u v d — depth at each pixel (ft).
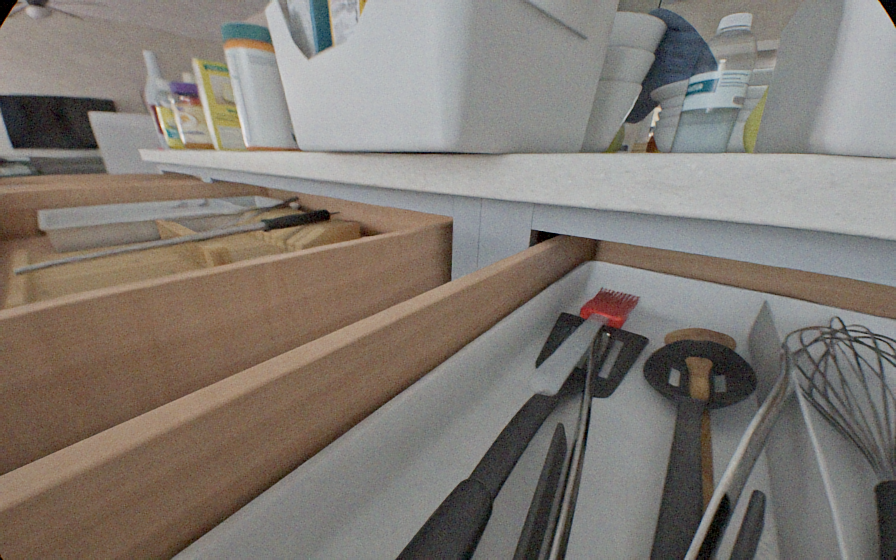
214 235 1.449
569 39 0.844
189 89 2.501
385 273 1.032
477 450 0.587
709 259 1.128
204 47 17.770
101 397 0.571
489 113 0.740
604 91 1.307
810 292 0.993
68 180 3.170
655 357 0.836
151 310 0.594
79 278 1.288
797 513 0.433
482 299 0.682
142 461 0.273
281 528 0.366
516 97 0.784
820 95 0.549
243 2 13.266
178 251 1.673
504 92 0.749
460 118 0.687
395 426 0.491
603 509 0.495
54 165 8.225
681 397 0.624
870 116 0.453
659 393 0.748
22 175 6.662
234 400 0.320
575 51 0.881
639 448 0.602
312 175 1.496
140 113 16.519
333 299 0.900
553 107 0.907
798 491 0.450
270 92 1.791
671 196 0.650
